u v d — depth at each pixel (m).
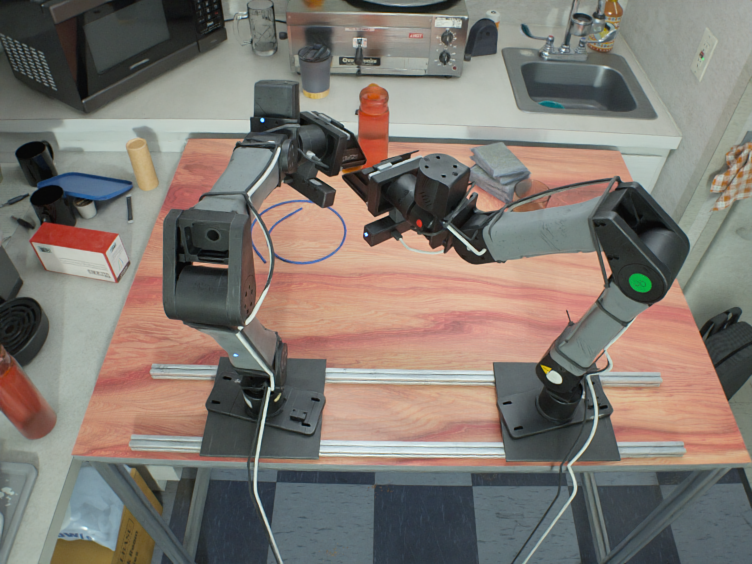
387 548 1.684
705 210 1.516
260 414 0.860
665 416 1.001
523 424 0.945
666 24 1.612
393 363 1.059
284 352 0.890
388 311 1.139
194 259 0.637
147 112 1.518
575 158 1.495
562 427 0.950
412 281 1.193
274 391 0.899
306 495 1.781
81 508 1.349
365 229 0.943
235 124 1.515
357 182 0.950
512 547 1.695
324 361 1.026
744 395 2.064
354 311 1.136
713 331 1.737
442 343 1.092
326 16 1.520
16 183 1.507
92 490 1.391
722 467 0.957
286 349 0.903
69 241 1.234
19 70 1.558
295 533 1.703
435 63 1.624
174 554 1.331
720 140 1.348
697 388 1.041
